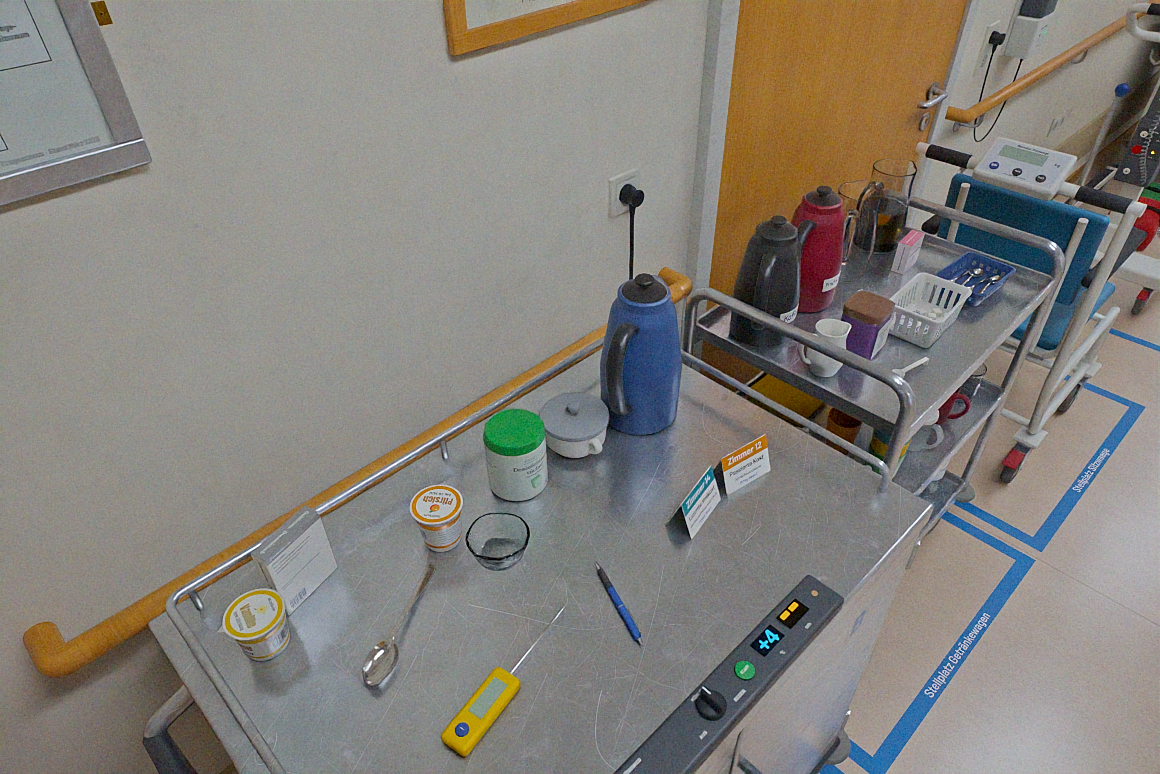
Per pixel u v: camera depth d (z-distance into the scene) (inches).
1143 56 155.85
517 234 54.21
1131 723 74.15
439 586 41.19
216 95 36.19
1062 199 155.69
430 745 34.73
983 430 81.18
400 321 50.27
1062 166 73.05
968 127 101.88
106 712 48.03
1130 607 83.79
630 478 46.99
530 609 40.03
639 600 40.36
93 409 38.83
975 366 60.63
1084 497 95.70
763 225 59.11
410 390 53.76
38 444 37.74
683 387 53.49
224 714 35.99
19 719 43.99
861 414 56.30
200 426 43.47
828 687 48.61
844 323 58.78
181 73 34.75
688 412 51.51
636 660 37.75
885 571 44.10
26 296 34.47
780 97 68.42
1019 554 89.21
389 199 45.43
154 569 45.68
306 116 39.65
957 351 62.30
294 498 50.79
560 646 38.38
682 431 50.11
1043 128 130.96
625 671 37.32
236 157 38.11
